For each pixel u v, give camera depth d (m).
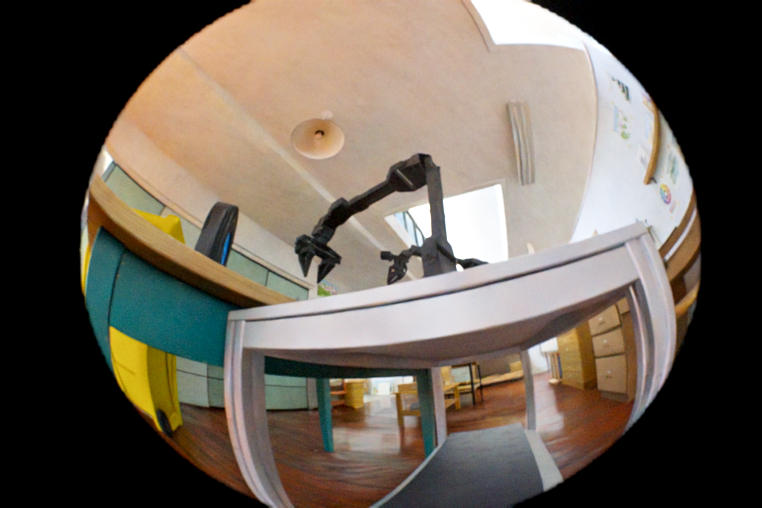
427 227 5.217
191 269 0.243
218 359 0.277
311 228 3.242
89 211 0.088
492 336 0.482
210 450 0.496
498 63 1.314
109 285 0.130
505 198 2.883
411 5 0.844
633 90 0.477
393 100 1.719
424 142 2.145
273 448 0.883
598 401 0.881
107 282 0.127
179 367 1.392
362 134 2.026
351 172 2.438
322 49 1.199
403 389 2.146
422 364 0.863
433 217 0.499
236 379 0.211
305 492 0.387
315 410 2.738
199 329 0.268
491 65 1.346
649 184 0.916
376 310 0.201
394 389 5.820
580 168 2.333
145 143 1.323
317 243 0.698
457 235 5.046
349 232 3.391
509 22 1.210
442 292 0.188
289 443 1.059
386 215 3.095
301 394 2.789
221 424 1.069
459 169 2.469
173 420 0.541
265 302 0.353
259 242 2.990
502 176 2.555
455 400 2.366
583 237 2.615
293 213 2.931
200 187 2.189
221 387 1.752
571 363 1.889
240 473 0.380
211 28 0.507
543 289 0.157
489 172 2.504
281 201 2.713
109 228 0.136
